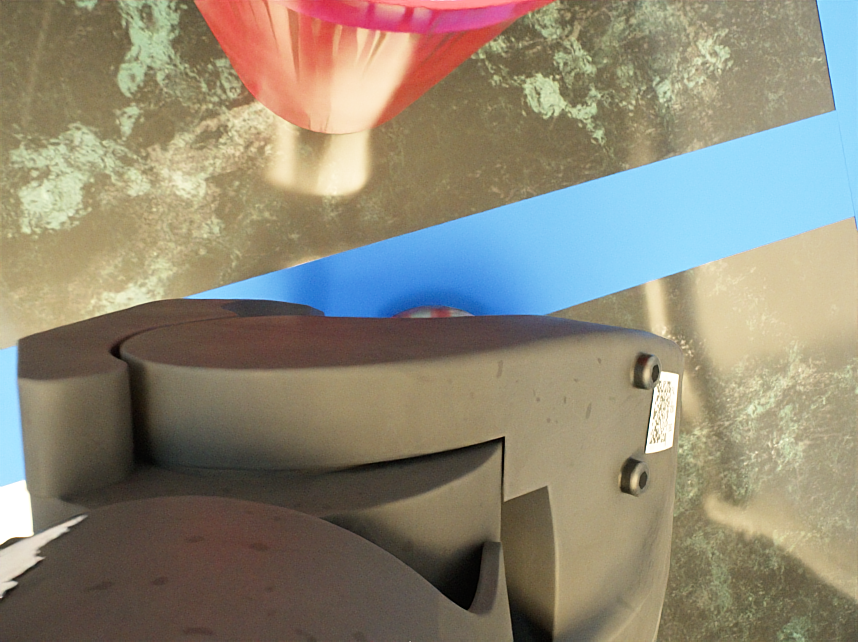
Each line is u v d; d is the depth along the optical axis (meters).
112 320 0.109
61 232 0.199
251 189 0.208
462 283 0.224
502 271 0.226
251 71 0.154
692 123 0.235
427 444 0.083
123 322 0.107
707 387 0.246
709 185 0.238
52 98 0.195
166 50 0.200
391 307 0.220
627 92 0.229
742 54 0.236
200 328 0.102
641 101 0.230
